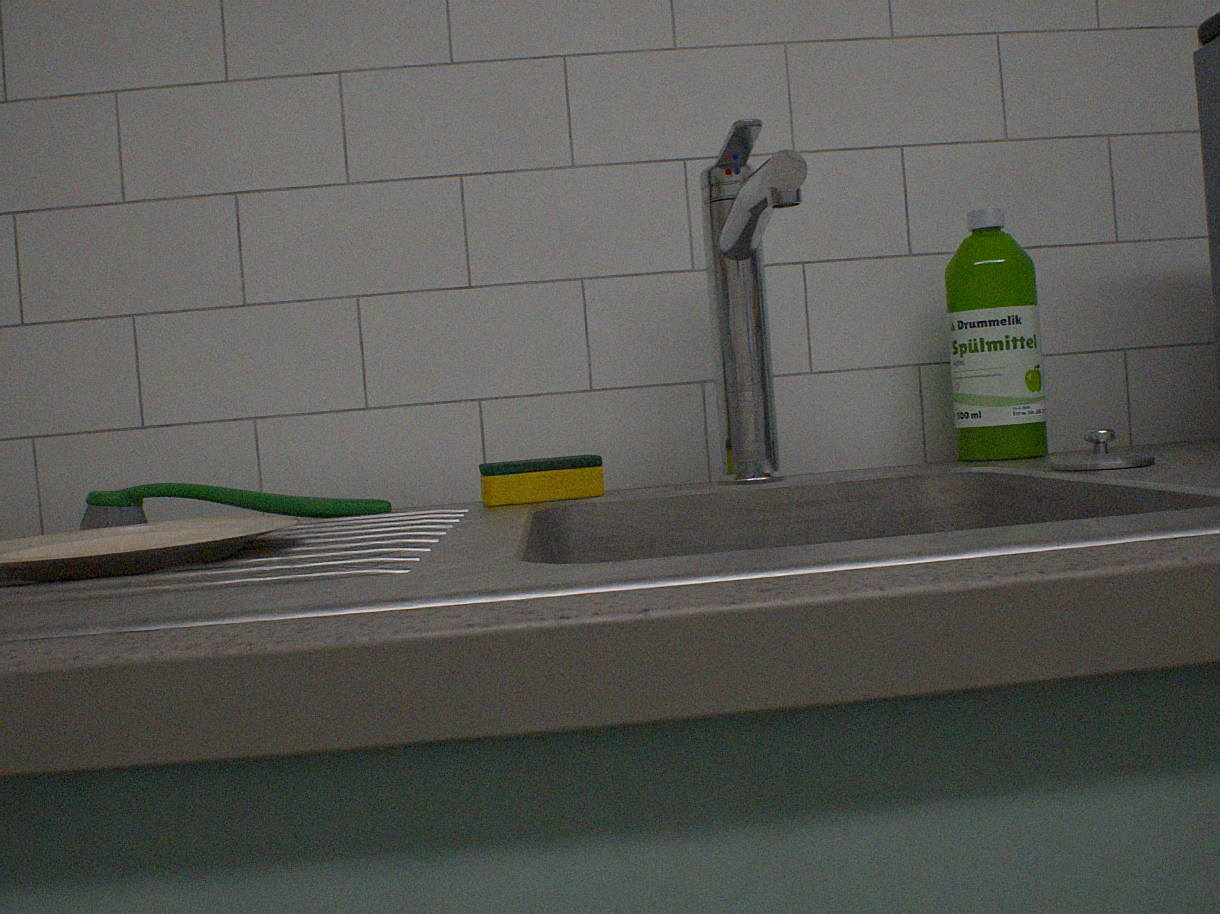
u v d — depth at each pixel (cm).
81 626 38.4
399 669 34.3
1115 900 38.4
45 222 91.6
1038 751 38.1
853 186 95.2
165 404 92.7
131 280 92.2
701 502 82.5
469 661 34.4
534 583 40.2
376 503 79.2
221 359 92.8
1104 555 37.6
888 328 95.8
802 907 37.8
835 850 37.8
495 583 41.1
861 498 83.1
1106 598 35.5
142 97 91.7
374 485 93.9
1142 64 96.2
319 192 92.8
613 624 34.6
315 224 92.8
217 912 36.7
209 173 92.2
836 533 82.9
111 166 91.7
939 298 95.9
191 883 36.7
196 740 34.0
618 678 34.7
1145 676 38.2
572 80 93.6
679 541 82.4
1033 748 38.1
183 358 92.6
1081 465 69.9
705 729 37.4
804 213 95.0
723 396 84.1
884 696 35.2
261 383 93.0
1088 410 97.0
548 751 37.2
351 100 92.6
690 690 34.8
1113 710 38.2
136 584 49.7
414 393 93.8
